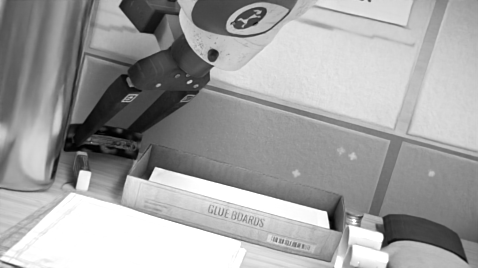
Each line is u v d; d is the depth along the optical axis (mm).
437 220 1049
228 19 726
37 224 738
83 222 766
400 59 1006
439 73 1006
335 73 1014
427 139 1027
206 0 710
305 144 1037
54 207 790
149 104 1036
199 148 1046
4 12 775
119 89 879
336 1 992
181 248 768
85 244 721
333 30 1003
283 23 823
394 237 906
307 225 828
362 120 1026
